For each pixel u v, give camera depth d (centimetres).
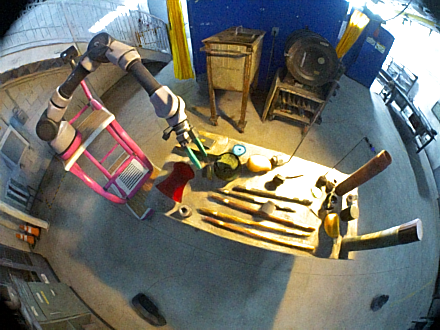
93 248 106.1
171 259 110.8
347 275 92.7
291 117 166.6
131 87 255.5
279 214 54.3
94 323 49.6
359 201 132.1
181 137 48.3
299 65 109.9
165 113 42.8
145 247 114.4
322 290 90.0
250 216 54.2
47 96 113.2
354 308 68.5
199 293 96.4
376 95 297.8
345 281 89.8
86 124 54.8
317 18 89.8
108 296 81.6
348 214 46.7
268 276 103.5
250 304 90.9
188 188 59.8
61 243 98.7
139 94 235.4
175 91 230.0
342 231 48.7
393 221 111.5
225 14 123.1
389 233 23.1
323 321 70.3
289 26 115.3
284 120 191.8
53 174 150.2
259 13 111.7
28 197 89.9
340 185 54.1
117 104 226.1
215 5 112.2
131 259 107.0
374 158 34.6
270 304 89.6
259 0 94.7
